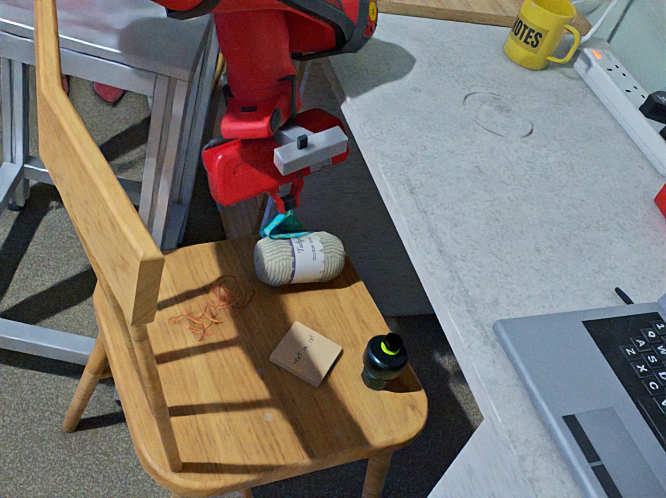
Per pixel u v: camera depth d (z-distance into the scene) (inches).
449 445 62.52
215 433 37.01
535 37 46.41
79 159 23.49
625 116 45.70
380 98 40.75
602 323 31.93
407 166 37.16
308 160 36.53
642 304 33.57
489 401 28.42
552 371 29.24
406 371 43.03
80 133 23.94
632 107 45.23
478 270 33.28
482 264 33.64
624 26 53.64
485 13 52.06
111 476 52.84
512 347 29.56
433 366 67.93
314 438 38.36
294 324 42.60
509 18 52.96
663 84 50.55
